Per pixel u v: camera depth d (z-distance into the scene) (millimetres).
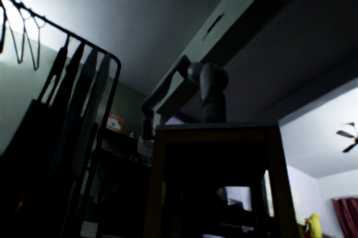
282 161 480
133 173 1006
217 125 549
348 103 3924
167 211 1228
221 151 646
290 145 5295
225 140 527
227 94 3921
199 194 1098
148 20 2843
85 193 1004
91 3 2695
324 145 5202
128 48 3227
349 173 6307
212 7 2653
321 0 2508
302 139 5035
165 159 527
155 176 507
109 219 1142
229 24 2246
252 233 1031
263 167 631
